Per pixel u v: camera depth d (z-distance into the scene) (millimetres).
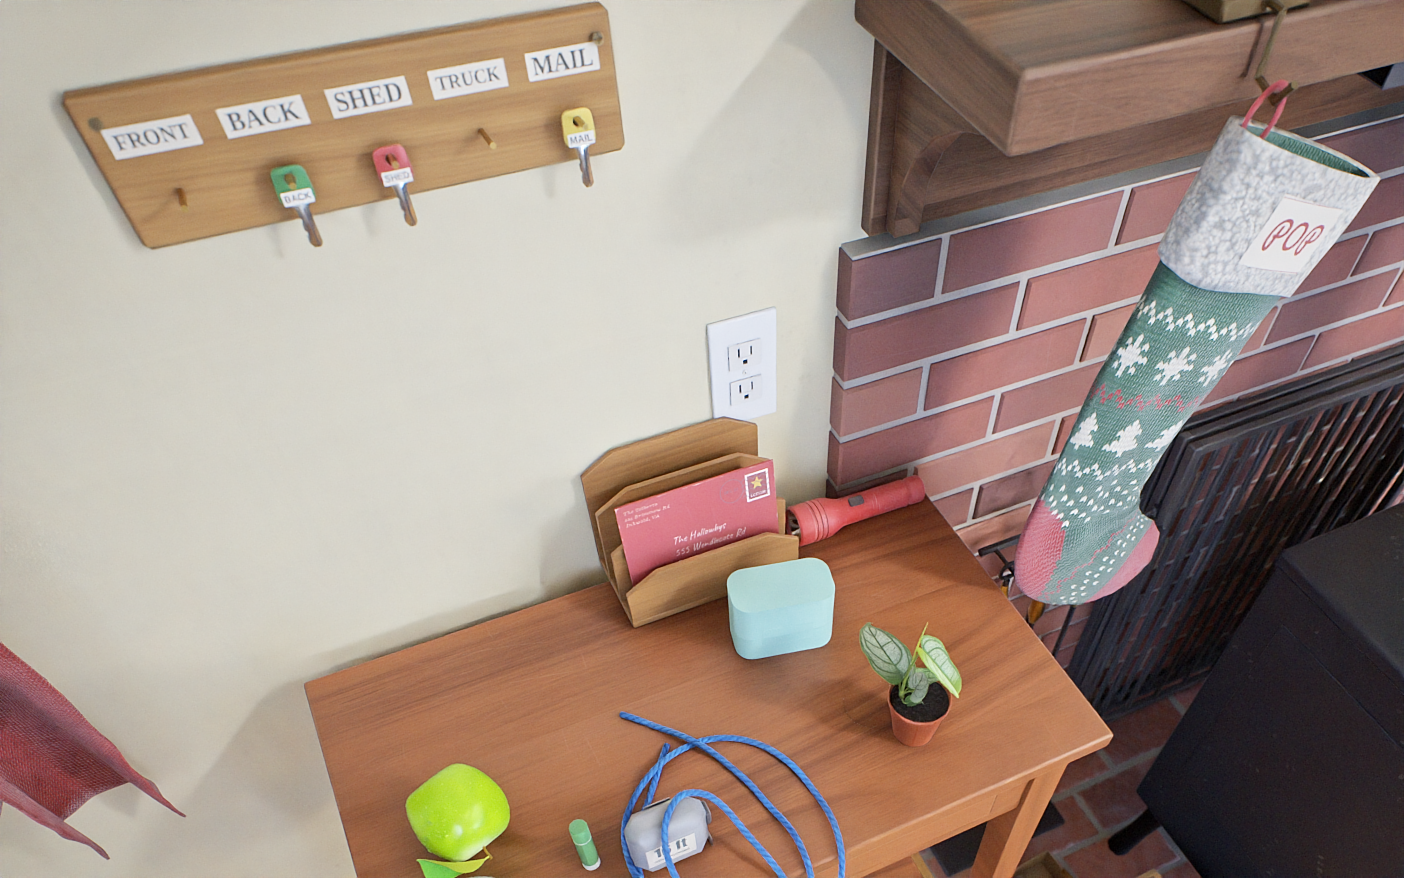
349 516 859
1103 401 810
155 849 1080
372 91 610
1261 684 1272
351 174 641
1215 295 746
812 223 838
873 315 918
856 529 1069
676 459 963
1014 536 1202
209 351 700
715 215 792
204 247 647
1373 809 1177
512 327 789
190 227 624
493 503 918
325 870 1253
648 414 918
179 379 705
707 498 934
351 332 734
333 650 971
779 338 918
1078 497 901
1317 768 1237
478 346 789
